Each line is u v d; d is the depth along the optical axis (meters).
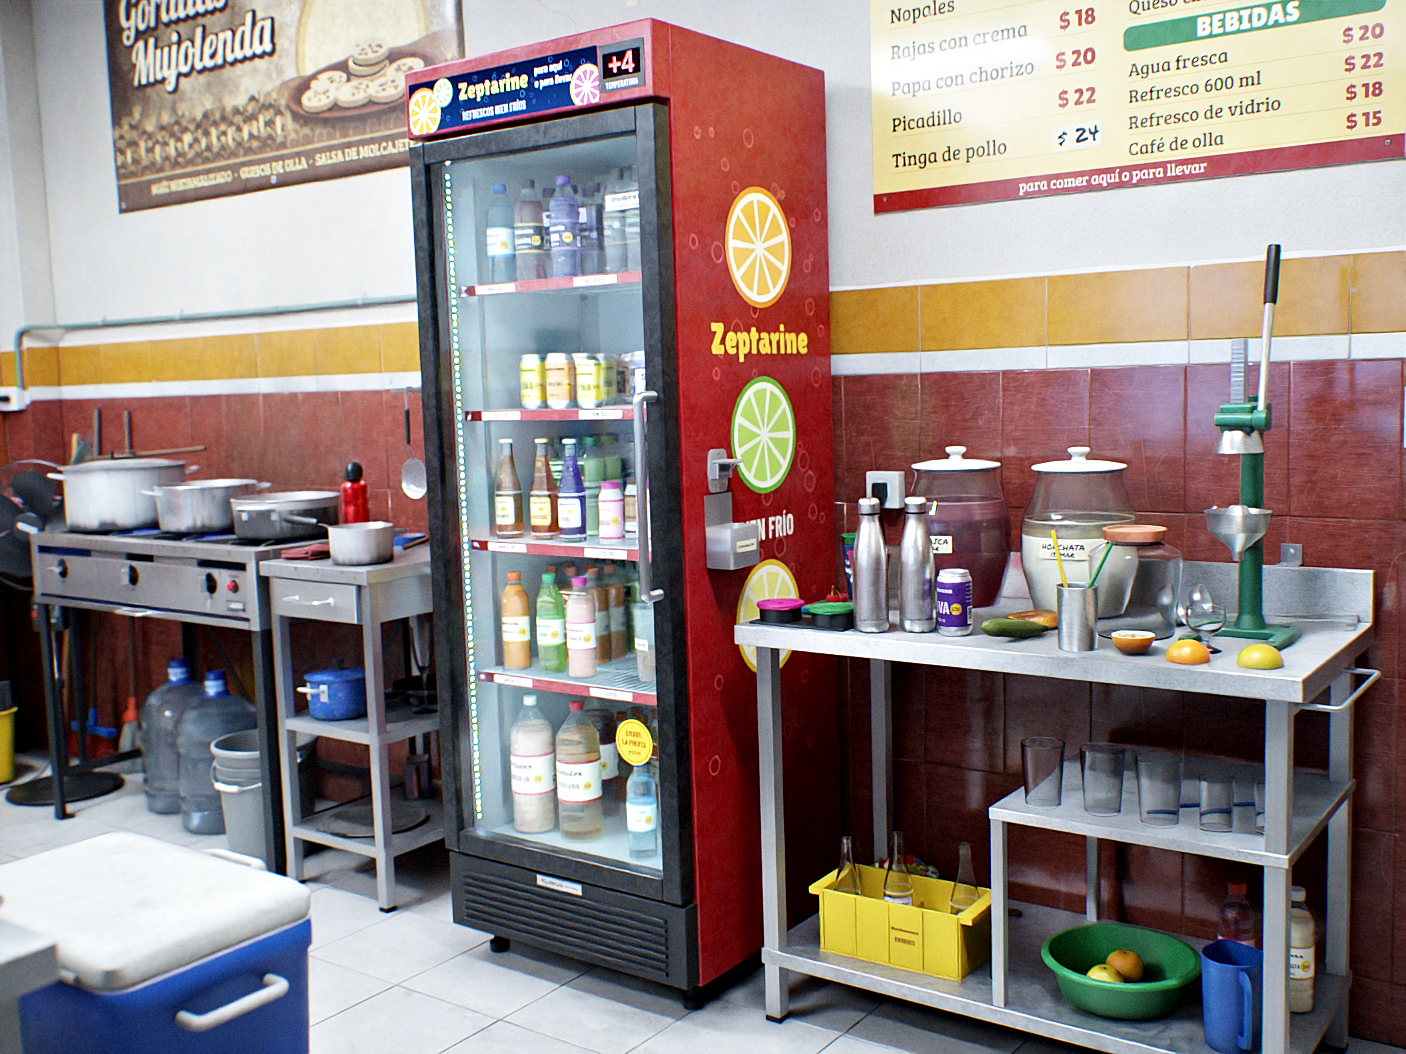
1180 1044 2.461
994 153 3.052
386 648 4.291
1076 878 3.115
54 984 1.609
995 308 3.088
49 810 4.615
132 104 4.885
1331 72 2.645
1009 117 3.024
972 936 2.773
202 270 4.753
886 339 3.253
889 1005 3.003
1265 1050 2.343
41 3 5.153
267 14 4.410
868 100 3.225
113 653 5.308
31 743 5.471
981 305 3.106
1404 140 2.585
